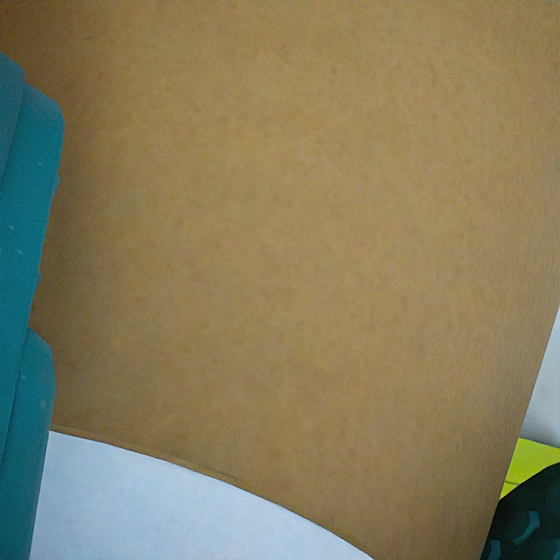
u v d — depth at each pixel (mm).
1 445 68
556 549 111
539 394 493
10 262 76
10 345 72
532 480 119
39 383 72
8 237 77
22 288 75
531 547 115
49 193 82
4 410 69
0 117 82
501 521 119
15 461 68
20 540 66
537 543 114
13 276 75
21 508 67
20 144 83
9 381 70
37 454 70
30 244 78
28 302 75
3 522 65
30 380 72
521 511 117
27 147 83
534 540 115
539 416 492
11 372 71
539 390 493
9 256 76
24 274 76
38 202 80
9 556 64
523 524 116
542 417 491
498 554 117
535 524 115
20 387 71
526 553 115
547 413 490
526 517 116
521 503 119
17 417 70
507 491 416
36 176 82
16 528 66
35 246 78
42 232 79
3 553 64
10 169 81
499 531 119
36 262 77
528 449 450
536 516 116
